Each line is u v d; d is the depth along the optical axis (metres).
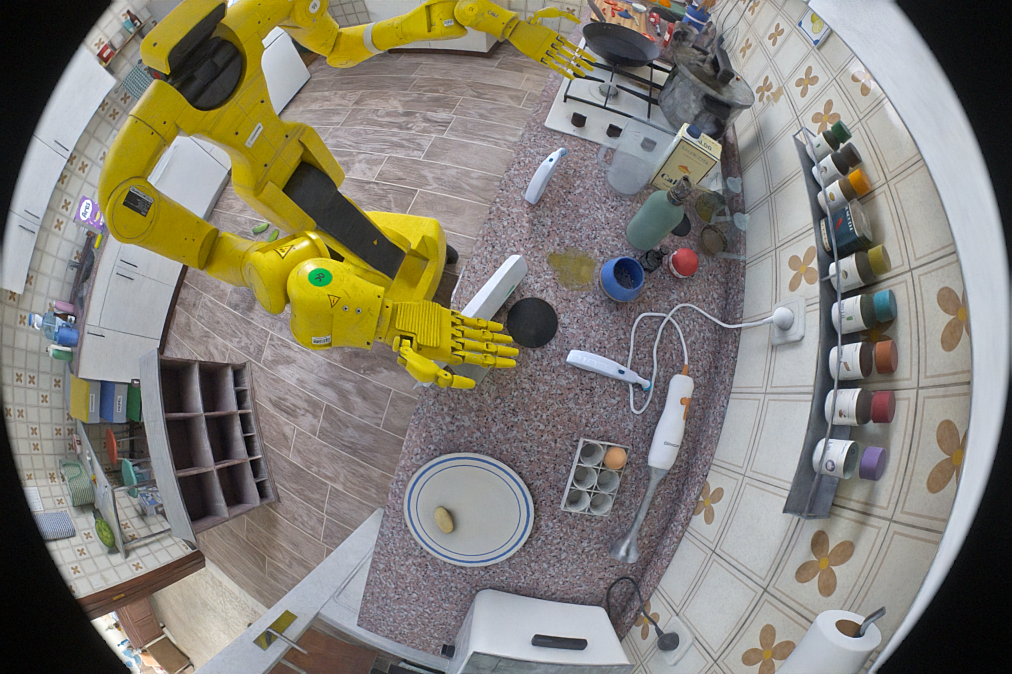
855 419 0.175
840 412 0.199
